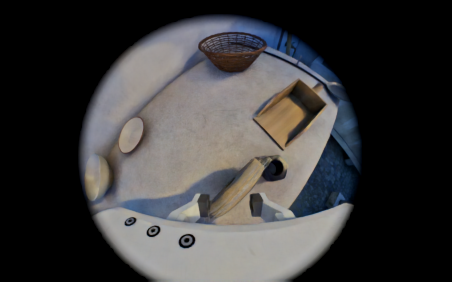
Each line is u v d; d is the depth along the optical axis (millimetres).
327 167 883
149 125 268
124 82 196
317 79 244
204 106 259
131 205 221
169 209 210
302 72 262
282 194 193
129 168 245
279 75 263
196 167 225
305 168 198
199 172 222
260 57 293
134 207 219
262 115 230
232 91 261
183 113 261
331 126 209
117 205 225
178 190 218
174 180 224
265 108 214
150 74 242
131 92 236
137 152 253
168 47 210
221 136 235
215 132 238
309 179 890
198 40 250
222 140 232
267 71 271
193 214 78
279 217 56
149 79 253
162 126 260
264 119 227
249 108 244
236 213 195
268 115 228
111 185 242
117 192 234
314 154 201
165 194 219
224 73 283
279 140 212
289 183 196
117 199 229
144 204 218
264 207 76
